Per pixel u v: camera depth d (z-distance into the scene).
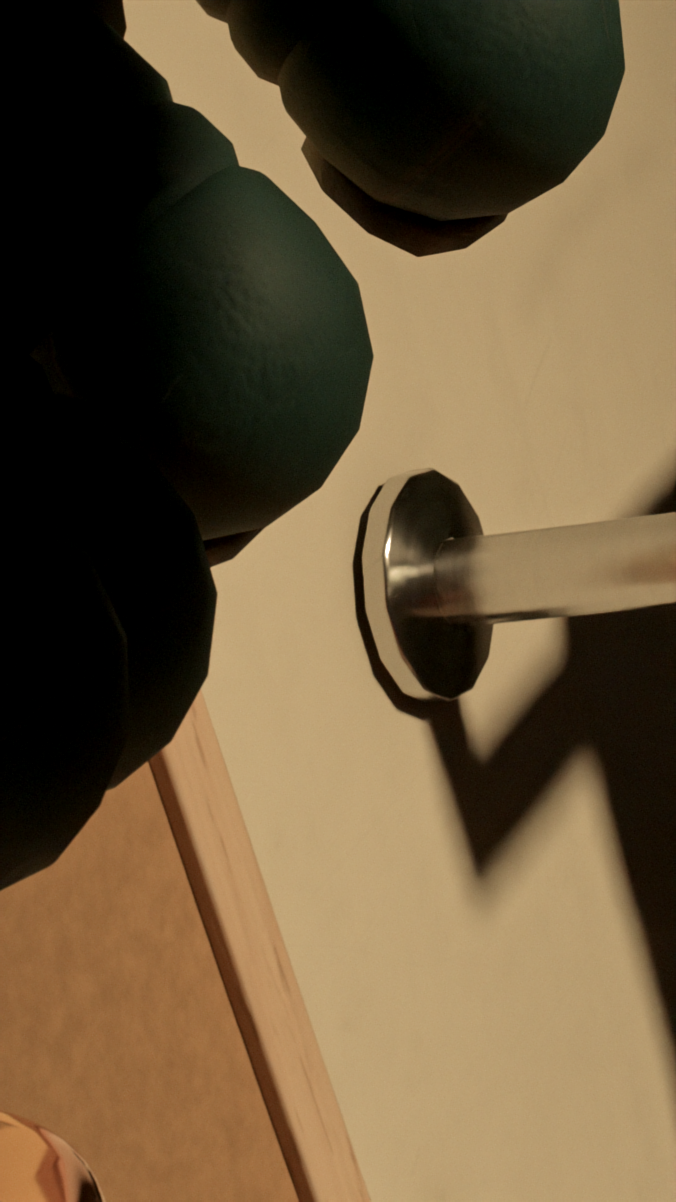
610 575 0.438
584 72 0.116
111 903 0.353
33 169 0.107
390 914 0.440
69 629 0.076
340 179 0.122
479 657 0.464
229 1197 0.364
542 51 0.114
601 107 0.118
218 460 0.107
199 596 0.096
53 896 0.343
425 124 0.114
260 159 0.440
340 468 0.447
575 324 0.530
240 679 0.413
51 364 0.107
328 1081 0.384
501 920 0.471
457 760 0.466
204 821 0.368
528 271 0.516
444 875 0.457
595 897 0.502
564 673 0.505
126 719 0.079
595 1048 0.494
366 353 0.111
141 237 0.107
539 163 0.117
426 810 0.455
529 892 0.481
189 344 0.106
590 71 0.116
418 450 0.470
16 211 0.107
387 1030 0.434
